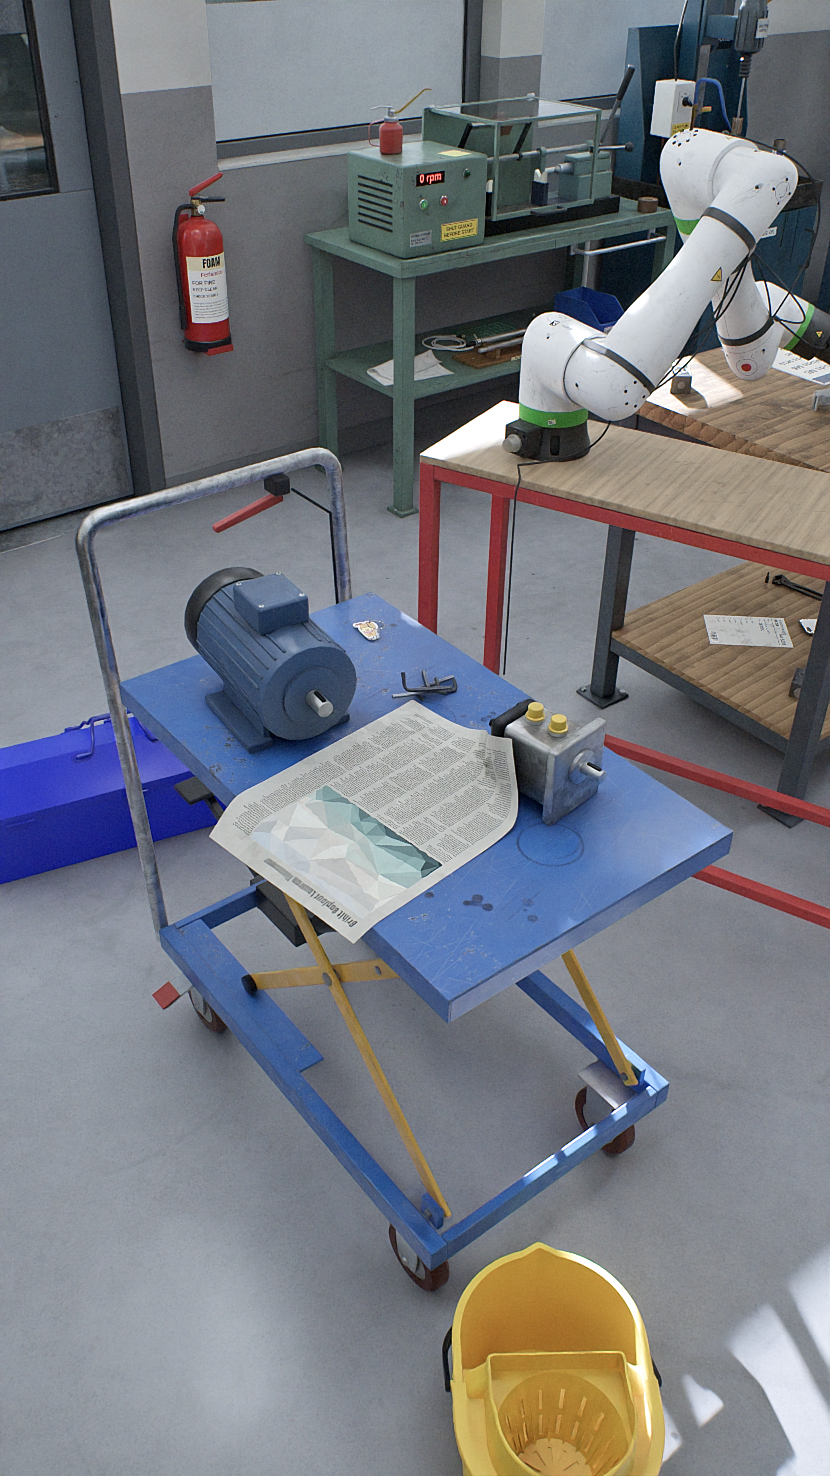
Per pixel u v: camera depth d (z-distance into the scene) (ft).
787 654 9.956
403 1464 5.541
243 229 12.783
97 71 11.156
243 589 5.681
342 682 5.708
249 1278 6.275
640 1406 4.980
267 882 7.647
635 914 8.489
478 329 14.710
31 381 12.589
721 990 7.918
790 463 7.989
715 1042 7.567
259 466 6.541
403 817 5.431
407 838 5.314
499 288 15.331
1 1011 7.723
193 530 13.311
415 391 12.985
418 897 5.015
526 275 15.504
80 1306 6.141
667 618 10.416
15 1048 7.483
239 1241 6.445
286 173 12.779
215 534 13.236
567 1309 5.684
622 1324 5.391
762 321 7.902
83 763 8.669
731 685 9.572
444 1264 6.027
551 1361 5.049
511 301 15.557
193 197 11.934
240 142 12.646
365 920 4.903
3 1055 7.438
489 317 15.146
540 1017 7.723
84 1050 7.476
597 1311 5.554
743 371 8.169
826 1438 5.642
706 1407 5.757
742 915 8.488
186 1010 7.746
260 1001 6.924
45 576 12.432
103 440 13.411
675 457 7.698
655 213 13.755
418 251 12.307
